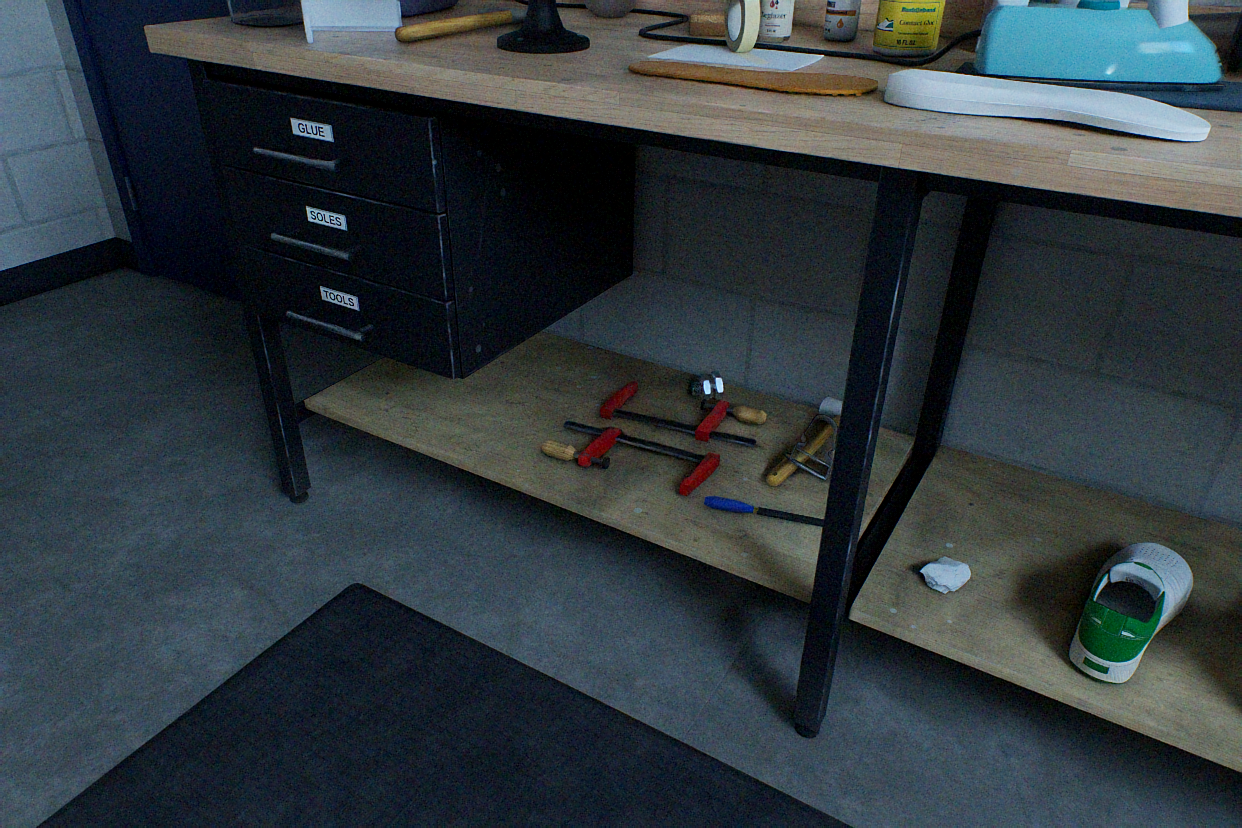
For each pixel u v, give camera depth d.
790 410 1.733
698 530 1.406
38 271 2.701
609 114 1.003
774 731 1.343
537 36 1.206
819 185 1.581
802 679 1.282
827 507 1.129
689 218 1.747
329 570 1.646
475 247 1.339
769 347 1.778
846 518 1.121
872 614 1.248
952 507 1.466
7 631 1.509
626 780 1.260
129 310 2.628
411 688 1.399
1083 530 1.418
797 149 0.907
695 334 1.858
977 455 1.602
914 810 1.232
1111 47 0.963
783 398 1.813
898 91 0.919
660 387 1.807
